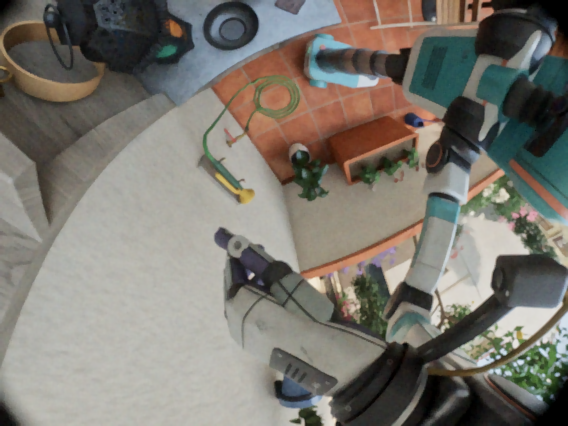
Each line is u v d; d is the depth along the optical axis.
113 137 0.159
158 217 0.302
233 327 0.085
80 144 0.101
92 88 0.105
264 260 0.103
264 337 0.068
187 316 0.257
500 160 0.101
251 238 0.678
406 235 0.895
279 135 1.345
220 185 0.579
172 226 0.334
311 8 0.180
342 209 1.226
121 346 0.106
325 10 0.181
